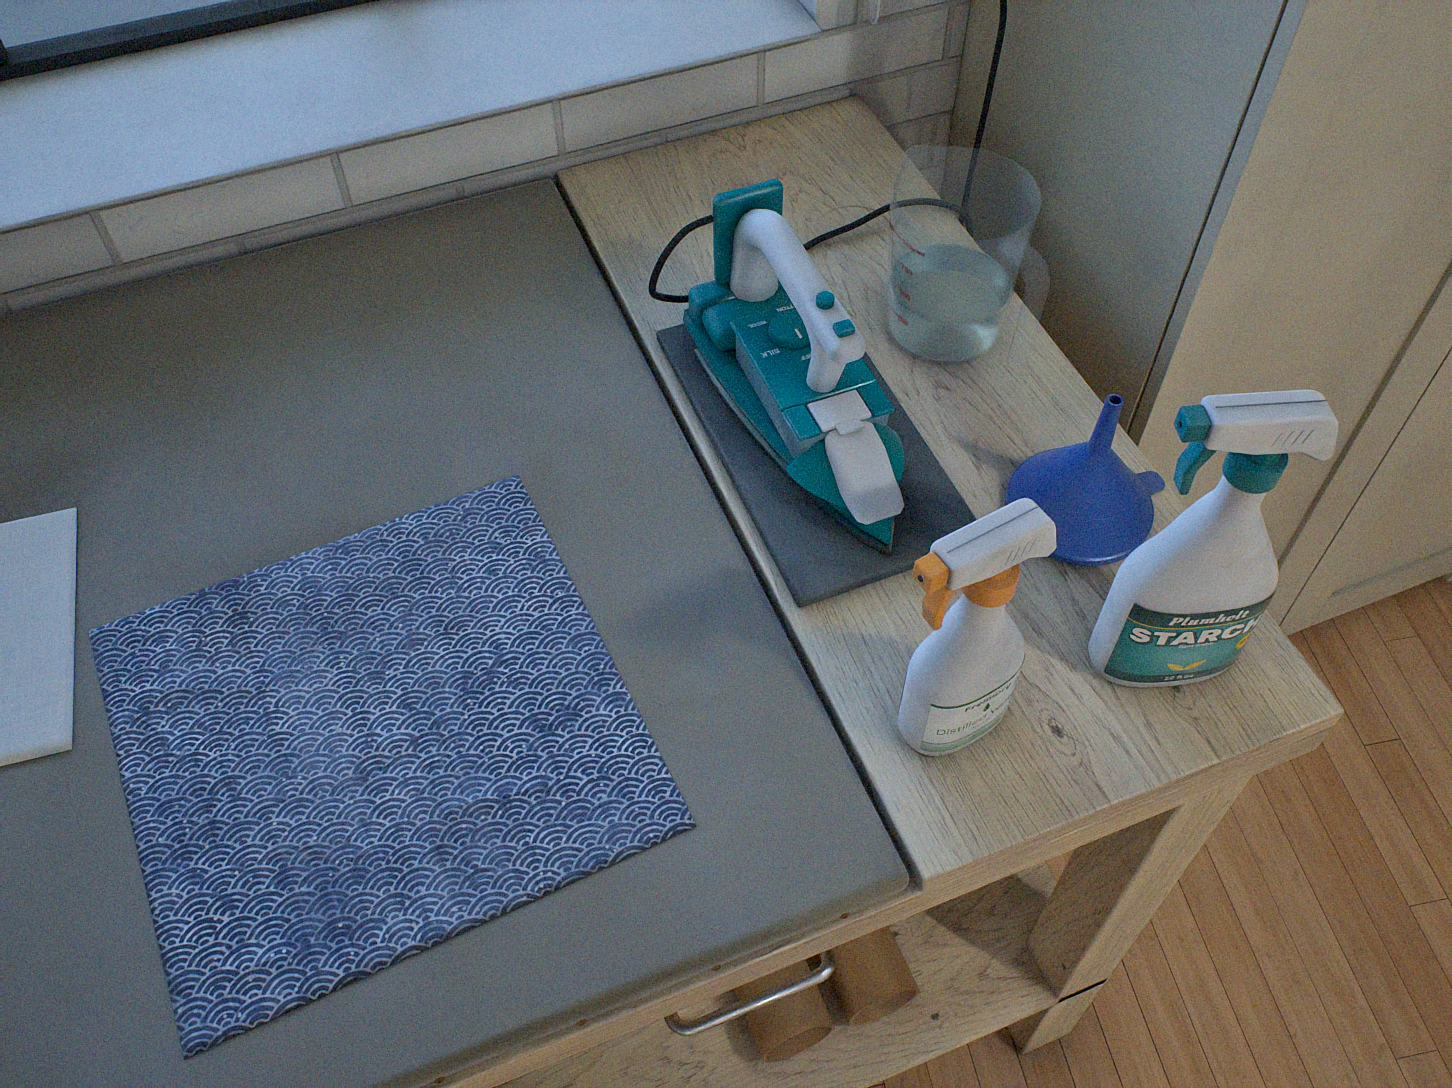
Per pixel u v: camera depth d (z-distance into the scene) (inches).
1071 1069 62.41
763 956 32.70
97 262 46.10
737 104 51.57
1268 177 40.90
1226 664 35.84
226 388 43.54
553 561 39.06
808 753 35.15
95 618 37.97
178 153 45.24
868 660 36.92
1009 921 57.92
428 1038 30.69
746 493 40.04
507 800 34.34
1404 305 50.91
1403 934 66.28
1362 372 53.77
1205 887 67.86
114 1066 30.35
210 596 38.37
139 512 40.35
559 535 39.70
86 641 37.49
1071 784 34.55
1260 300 46.68
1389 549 70.24
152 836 33.79
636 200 49.35
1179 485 30.20
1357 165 42.76
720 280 42.55
